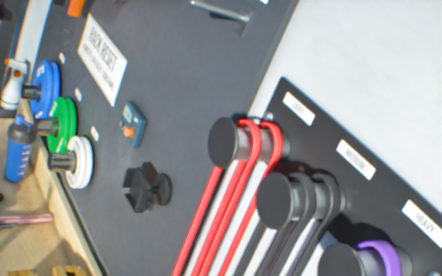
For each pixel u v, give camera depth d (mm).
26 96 1471
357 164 693
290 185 627
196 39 939
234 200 769
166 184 1008
